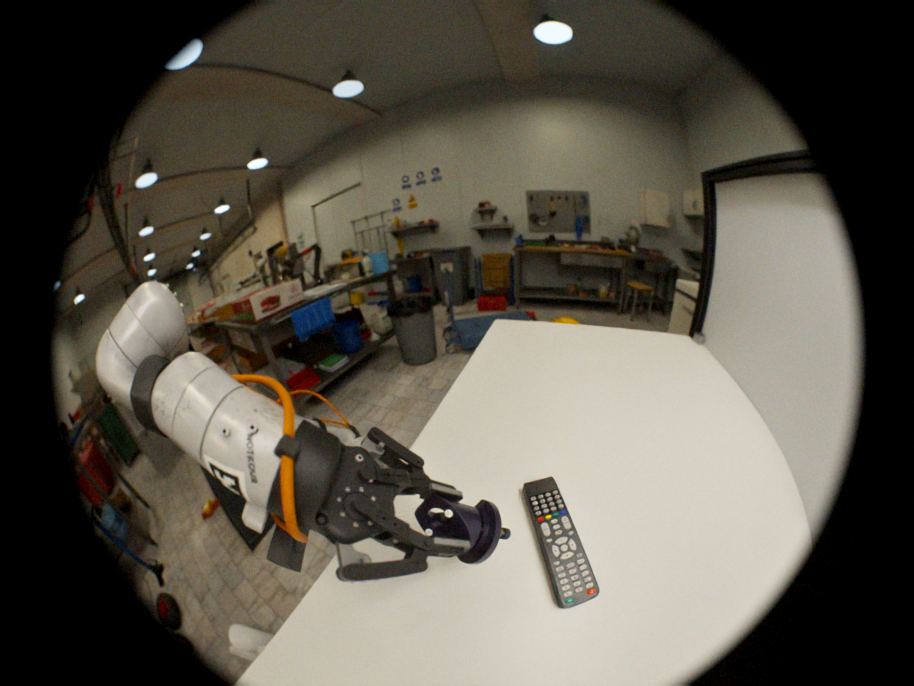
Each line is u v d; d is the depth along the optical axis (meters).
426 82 2.017
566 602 0.125
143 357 0.056
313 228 4.476
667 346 0.581
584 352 0.622
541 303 3.461
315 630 0.094
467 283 3.762
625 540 0.181
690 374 0.435
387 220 3.736
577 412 0.420
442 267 3.430
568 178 2.632
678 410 0.348
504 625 0.124
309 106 1.755
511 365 0.608
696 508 0.165
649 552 0.150
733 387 0.332
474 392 0.524
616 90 1.435
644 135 1.725
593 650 0.063
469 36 0.982
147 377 0.051
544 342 0.705
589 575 0.147
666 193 1.939
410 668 0.072
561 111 2.050
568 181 2.656
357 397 1.768
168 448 0.836
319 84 1.375
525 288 3.406
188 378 0.075
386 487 0.153
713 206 0.348
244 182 3.200
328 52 0.807
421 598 0.163
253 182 3.477
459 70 1.754
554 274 3.448
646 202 2.161
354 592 0.160
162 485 0.584
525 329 0.808
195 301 7.788
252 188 3.764
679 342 0.590
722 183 0.263
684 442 0.277
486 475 0.328
